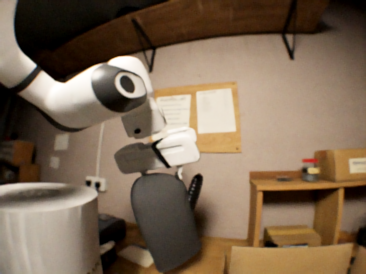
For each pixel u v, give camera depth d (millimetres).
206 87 822
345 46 636
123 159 322
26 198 153
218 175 721
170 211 308
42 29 1278
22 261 94
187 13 687
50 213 136
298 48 726
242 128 735
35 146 1242
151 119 277
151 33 845
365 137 539
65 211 154
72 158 1024
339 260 195
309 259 223
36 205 141
